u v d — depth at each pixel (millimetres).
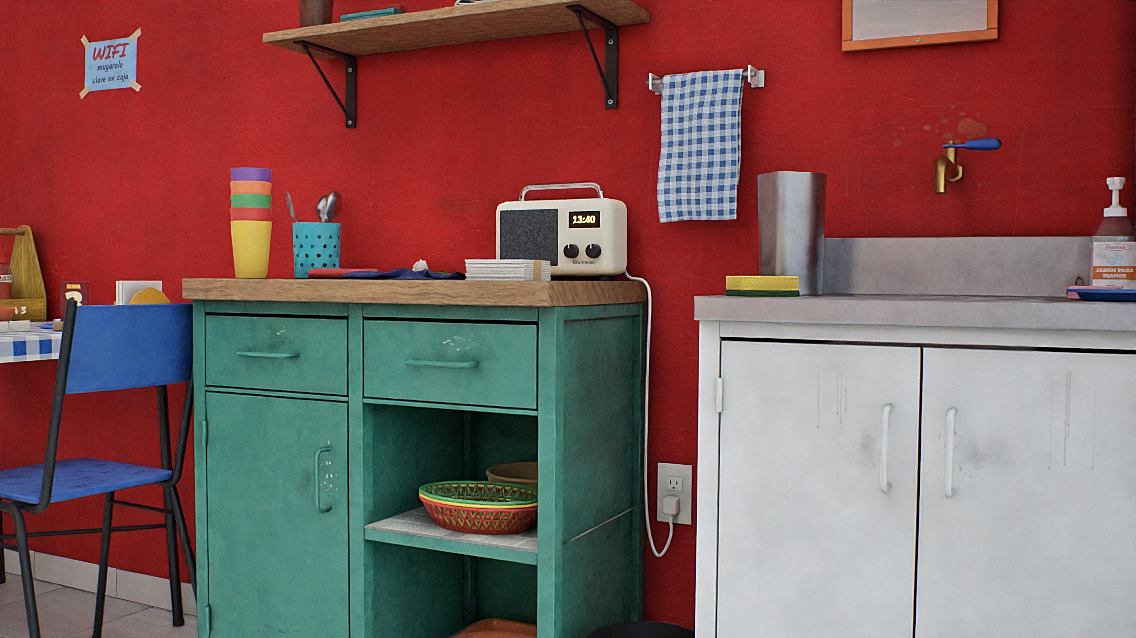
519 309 1653
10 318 2478
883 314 1373
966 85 1708
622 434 1918
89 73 2664
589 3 1820
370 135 2261
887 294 1759
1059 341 1300
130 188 2607
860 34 1774
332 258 2182
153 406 2594
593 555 1812
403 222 2228
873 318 1379
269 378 1894
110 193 2641
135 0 2581
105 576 2318
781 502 1468
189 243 2518
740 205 1891
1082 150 1631
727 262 1905
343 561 1831
